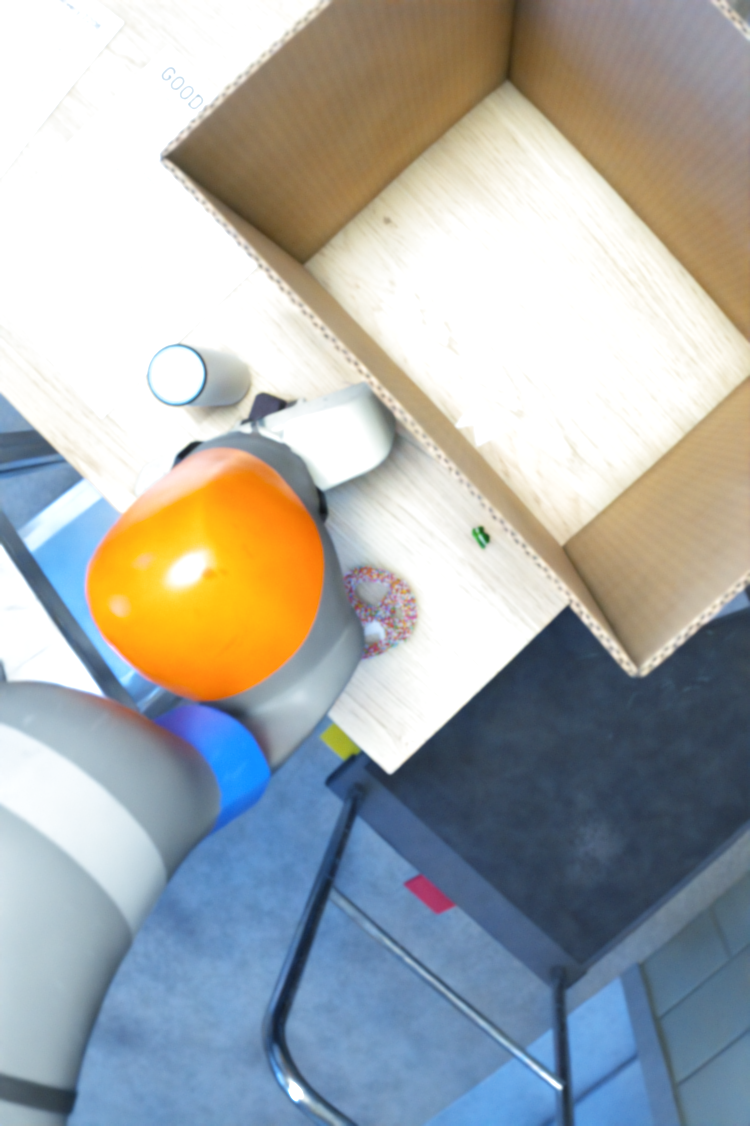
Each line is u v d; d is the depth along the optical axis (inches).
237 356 34.34
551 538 31.64
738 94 18.86
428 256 33.72
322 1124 38.53
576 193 32.93
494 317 33.90
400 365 34.43
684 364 33.62
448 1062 78.32
